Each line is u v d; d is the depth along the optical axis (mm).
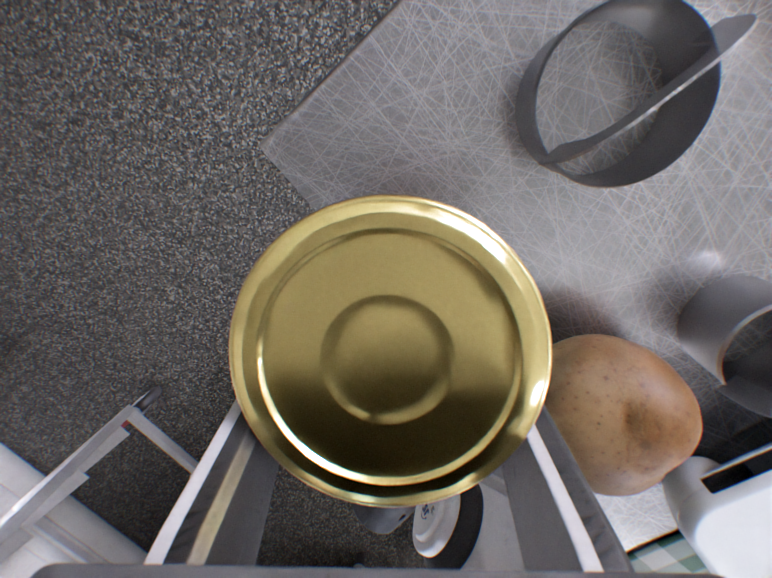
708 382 257
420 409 92
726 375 238
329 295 89
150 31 981
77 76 1030
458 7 196
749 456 241
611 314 246
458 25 199
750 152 209
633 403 195
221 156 1074
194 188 1110
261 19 954
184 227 1152
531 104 175
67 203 1153
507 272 85
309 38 961
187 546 71
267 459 106
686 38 172
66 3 974
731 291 220
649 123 208
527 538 94
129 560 1595
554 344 230
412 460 94
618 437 197
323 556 1588
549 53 167
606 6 163
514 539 585
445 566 579
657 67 199
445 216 85
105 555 1545
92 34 993
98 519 1597
